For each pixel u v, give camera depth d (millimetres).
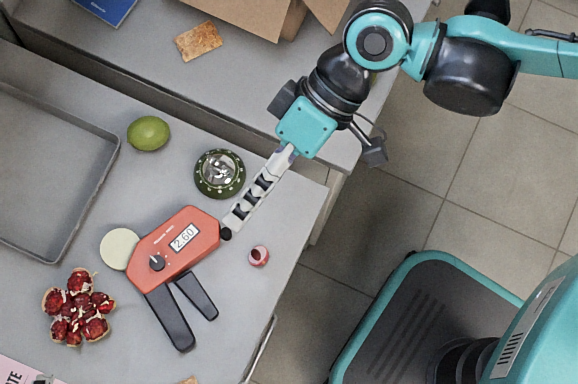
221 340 1468
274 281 1492
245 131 1595
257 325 1475
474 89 876
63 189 1514
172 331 1432
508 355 1340
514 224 2448
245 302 1483
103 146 1533
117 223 1507
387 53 895
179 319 1436
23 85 1557
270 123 1553
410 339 2128
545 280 1458
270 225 1513
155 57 1575
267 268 1496
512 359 1303
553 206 2462
